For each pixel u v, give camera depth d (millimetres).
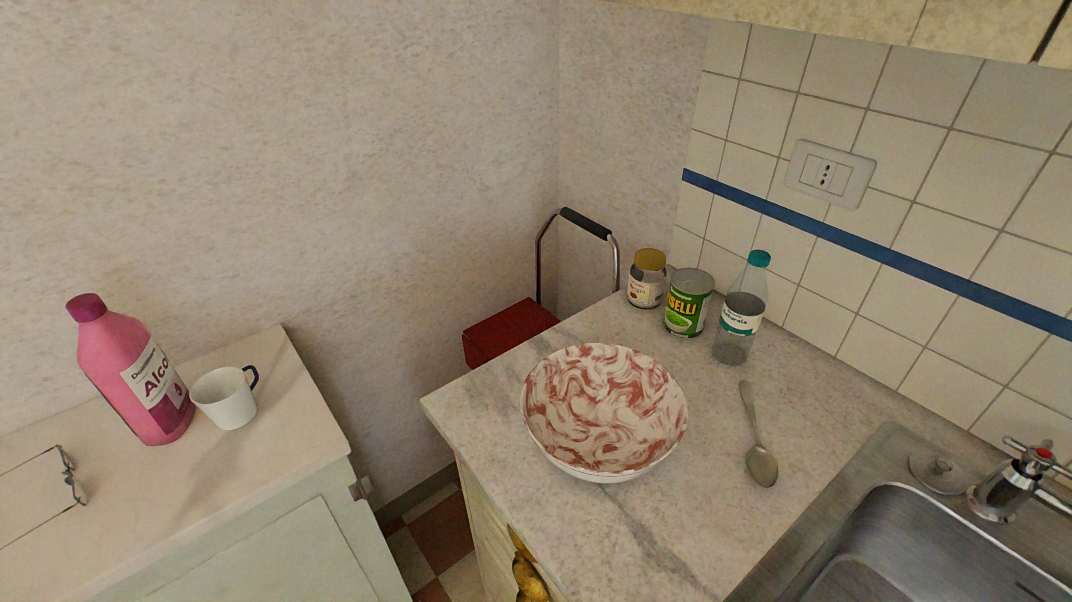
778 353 873
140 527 682
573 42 1065
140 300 837
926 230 676
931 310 711
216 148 798
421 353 1307
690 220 995
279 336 982
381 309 1157
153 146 747
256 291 953
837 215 762
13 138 652
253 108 802
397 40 888
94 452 779
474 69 1007
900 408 774
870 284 764
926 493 661
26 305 746
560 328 937
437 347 1333
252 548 778
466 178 1124
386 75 906
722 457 713
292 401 851
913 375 768
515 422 769
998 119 573
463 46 969
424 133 1007
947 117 609
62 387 829
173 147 762
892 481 676
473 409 791
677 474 694
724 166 884
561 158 1258
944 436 733
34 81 639
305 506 805
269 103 813
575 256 1385
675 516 647
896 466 693
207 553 733
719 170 895
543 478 693
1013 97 556
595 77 1056
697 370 846
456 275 1249
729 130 848
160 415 753
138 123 723
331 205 961
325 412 831
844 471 687
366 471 1400
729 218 920
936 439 729
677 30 860
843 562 764
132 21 667
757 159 829
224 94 769
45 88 648
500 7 976
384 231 1061
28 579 631
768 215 850
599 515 650
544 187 1288
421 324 1257
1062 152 543
